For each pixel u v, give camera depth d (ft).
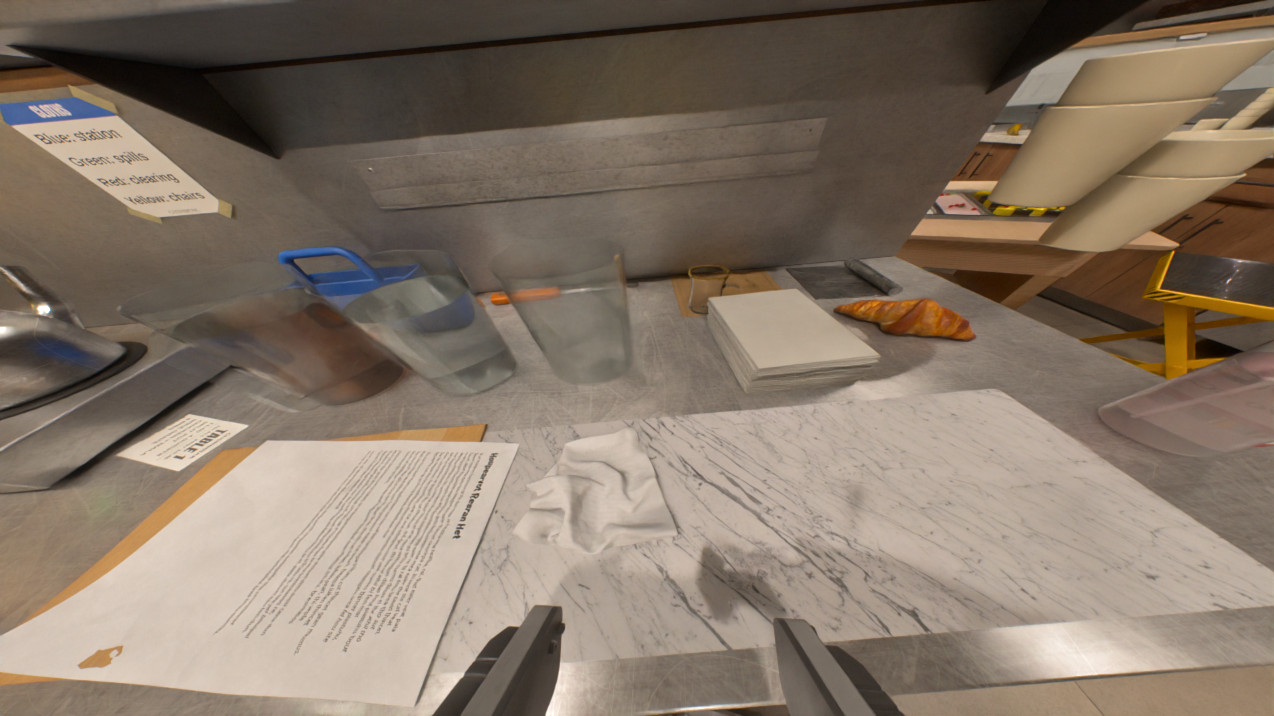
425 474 0.954
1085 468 0.839
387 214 1.576
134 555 0.828
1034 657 0.574
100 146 1.265
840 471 0.882
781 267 2.008
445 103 1.232
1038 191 0.794
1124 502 0.766
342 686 0.601
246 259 1.727
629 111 1.294
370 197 1.503
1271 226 3.805
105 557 0.831
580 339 1.517
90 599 0.741
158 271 1.751
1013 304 4.678
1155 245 3.097
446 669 0.616
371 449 1.043
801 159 1.458
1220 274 2.943
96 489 1.023
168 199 1.444
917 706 2.161
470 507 0.865
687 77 1.218
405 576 0.740
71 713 0.608
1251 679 2.148
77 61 0.848
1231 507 0.743
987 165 6.504
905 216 1.787
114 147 1.271
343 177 1.424
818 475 0.878
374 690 0.594
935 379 1.139
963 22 1.143
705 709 0.554
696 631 0.634
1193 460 0.838
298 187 1.446
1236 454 0.842
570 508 0.773
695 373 1.260
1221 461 0.830
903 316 1.267
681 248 1.861
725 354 1.303
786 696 0.222
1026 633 0.599
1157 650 0.569
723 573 0.710
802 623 0.230
